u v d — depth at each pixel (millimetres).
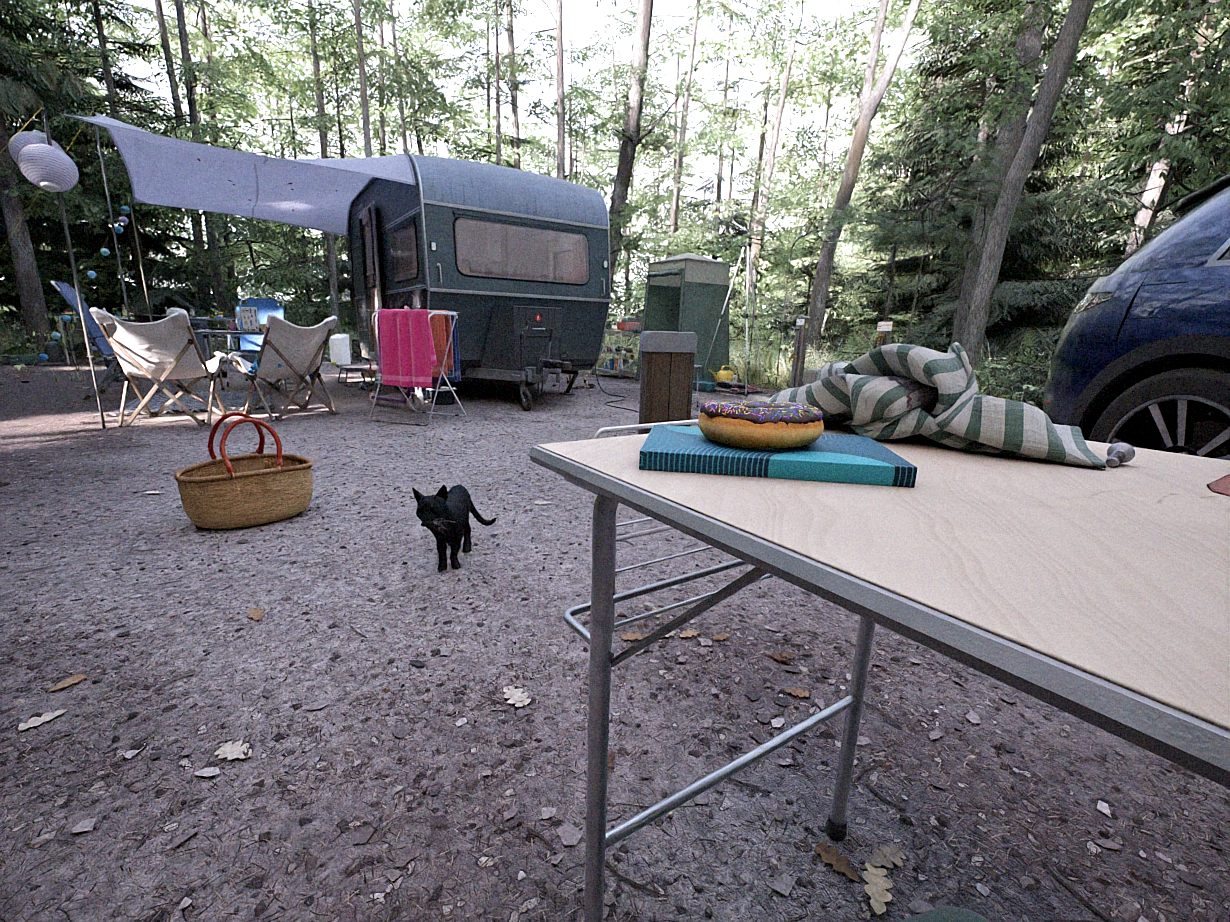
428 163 5153
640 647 504
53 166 3510
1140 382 2155
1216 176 5025
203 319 10082
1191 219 2116
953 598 234
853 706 857
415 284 5522
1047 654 195
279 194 6534
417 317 4417
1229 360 2131
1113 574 262
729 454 428
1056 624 214
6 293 13051
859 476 410
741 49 21024
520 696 1242
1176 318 2020
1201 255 2012
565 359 6395
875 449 462
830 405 629
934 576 255
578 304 6105
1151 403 2101
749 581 382
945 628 218
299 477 2296
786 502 361
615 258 12150
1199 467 500
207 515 2121
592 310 6239
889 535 306
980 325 6540
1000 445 509
